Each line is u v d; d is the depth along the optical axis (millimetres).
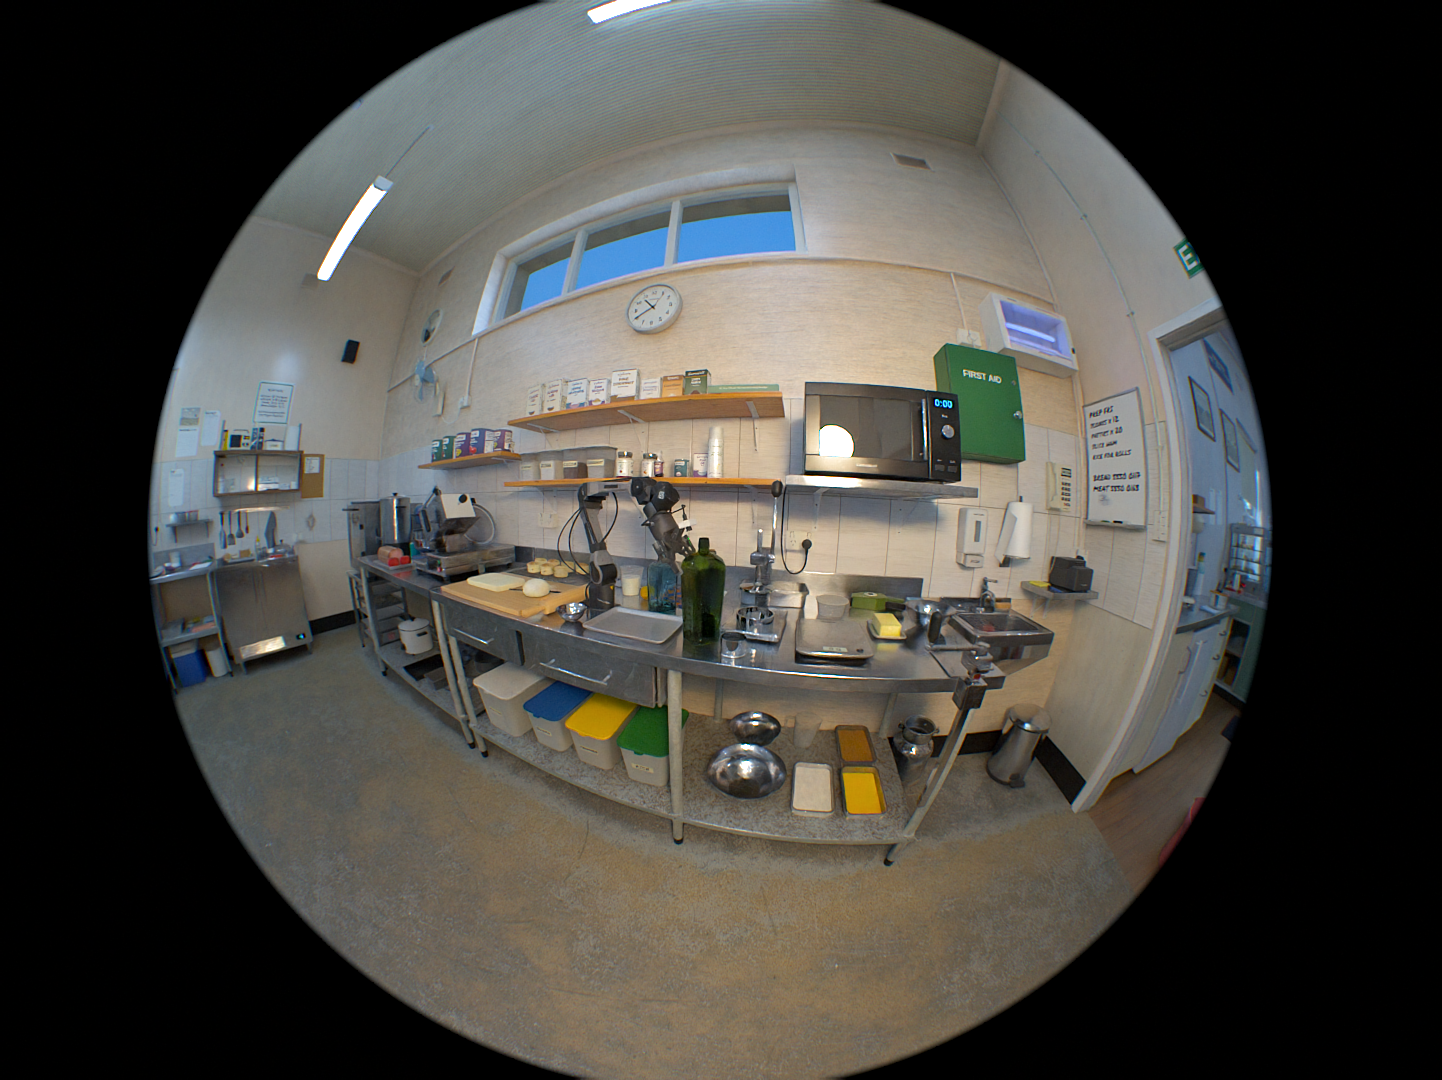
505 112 581
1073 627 944
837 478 868
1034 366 899
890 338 1140
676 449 1431
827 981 259
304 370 1176
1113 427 655
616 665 809
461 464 1642
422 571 1289
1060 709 880
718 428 1167
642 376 1451
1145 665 407
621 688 813
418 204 1087
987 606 1107
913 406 796
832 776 973
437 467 1687
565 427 1515
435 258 1923
